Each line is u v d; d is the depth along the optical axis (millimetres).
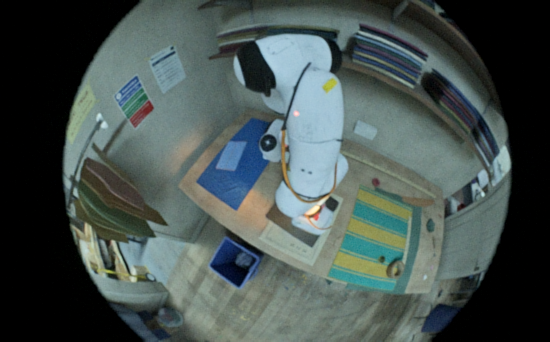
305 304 1000
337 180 380
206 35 553
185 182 791
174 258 1181
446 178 623
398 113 607
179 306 780
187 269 1136
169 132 736
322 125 200
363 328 676
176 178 933
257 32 405
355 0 215
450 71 187
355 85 635
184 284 1007
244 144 924
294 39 164
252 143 946
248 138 973
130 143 458
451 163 521
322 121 196
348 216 675
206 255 1273
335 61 201
